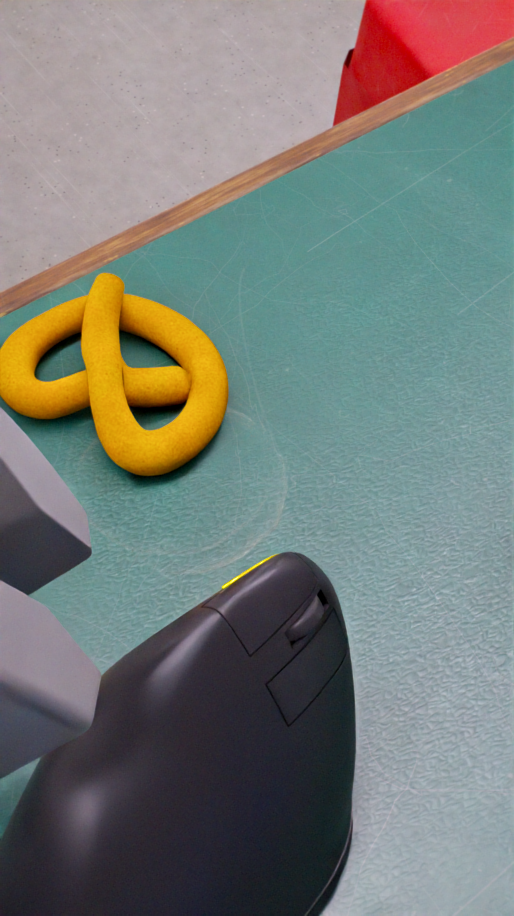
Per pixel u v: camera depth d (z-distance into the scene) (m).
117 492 0.539
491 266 0.601
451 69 0.667
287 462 0.547
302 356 0.575
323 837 0.443
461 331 0.582
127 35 1.821
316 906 0.448
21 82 1.773
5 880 0.428
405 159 0.635
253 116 1.742
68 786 0.409
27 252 1.621
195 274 0.598
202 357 0.556
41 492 0.376
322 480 0.543
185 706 0.404
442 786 0.477
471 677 0.498
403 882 0.459
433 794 0.475
